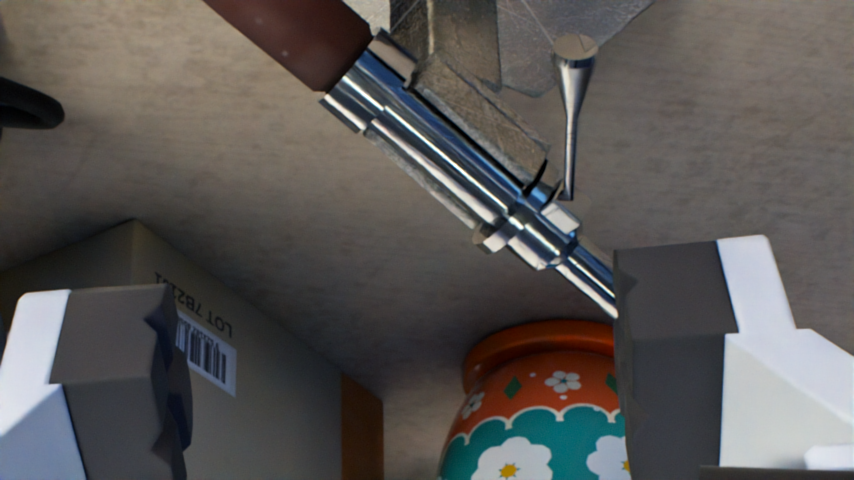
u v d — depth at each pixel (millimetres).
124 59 456
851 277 547
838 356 148
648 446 162
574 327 569
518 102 471
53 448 161
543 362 564
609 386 555
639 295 159
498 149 383
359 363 602
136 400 161
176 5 436
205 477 520
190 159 496
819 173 497
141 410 162
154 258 526
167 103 473
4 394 159
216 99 471
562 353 568
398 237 531
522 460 540
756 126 478
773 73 457
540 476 536
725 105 470
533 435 543
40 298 171
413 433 649
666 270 162
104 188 509
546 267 396
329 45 376
